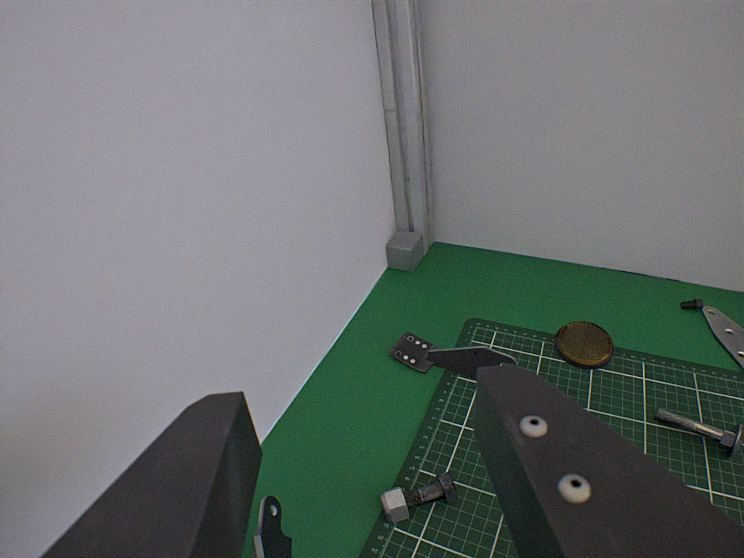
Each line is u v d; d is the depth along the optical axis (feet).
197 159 0.752
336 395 1.216
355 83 1.225
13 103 0.446
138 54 0.590
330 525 0.894
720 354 1.101
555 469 0.239
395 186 1.613
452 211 1.714
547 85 1.243
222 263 0.868
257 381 1.052
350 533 0.873
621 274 1.487
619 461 0.236
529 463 0.246
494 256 1.694
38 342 0.531
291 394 1.216
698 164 1.148
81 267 0.579
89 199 0.572
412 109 1.383
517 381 0.327
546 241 1.592
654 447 0.907
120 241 0.636
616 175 1.307
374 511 0.911
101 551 0.203
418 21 1.262
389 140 1.500
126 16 0.554
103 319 0.628
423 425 1.083
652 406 1.003
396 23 1.222
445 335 1.362
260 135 0.898
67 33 0.484
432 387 1.195
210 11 0.693
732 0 0.867
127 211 0.638
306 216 1.126
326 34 1.038
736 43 0.917
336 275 1.343
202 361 0.859
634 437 0.942
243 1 0.758
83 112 0.533
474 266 1.655
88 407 0.619
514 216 1.594
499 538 0.809
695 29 0.947
